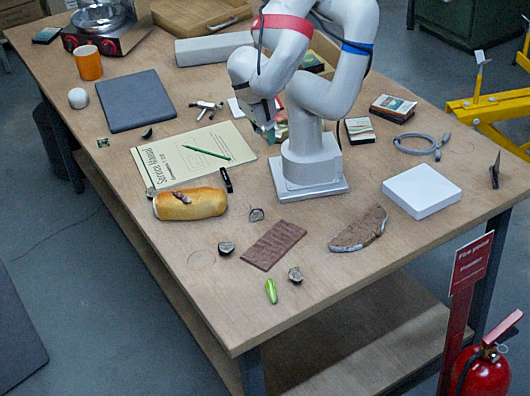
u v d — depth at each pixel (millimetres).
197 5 2489
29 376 2210
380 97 1842
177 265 1441
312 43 2103
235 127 1832
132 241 2381
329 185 1585
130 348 2266
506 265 2421
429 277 2406
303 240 1470
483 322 1944
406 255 1410
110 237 2716
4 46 4206
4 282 1956
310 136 1516
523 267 2406
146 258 2307
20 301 2041
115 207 2538
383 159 1675
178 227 1537
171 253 1472
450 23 3593
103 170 1736
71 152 2816
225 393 2098
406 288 2105
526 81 3382
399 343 1943
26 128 3422
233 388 1870
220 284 1387
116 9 2308
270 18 1288
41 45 2351
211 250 1469
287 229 1491
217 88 2017
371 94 1918
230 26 2345
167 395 2109
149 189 1617
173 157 1745
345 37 1326
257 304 1336
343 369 1889
